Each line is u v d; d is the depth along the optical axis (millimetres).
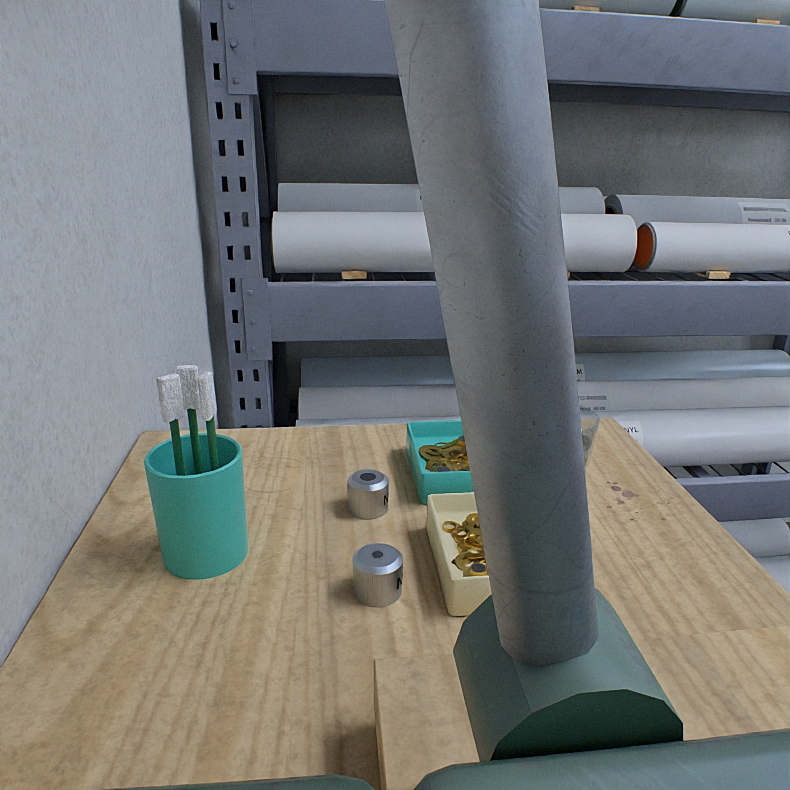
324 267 1024
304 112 1327
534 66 62
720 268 1100
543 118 65
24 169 398
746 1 924
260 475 549
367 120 1346
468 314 72
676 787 79
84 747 298
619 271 1095
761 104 1370
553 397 76
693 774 81
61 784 280
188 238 877
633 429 1198
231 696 330
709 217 1196
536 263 69
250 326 1000
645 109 1395
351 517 491
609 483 546
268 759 296
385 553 402
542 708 87
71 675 339
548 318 72
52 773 285
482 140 63
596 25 884
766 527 1553
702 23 896
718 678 292
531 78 62
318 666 351
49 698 324
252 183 920
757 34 909
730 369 1507
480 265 69
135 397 624
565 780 80
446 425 591
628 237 1044
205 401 387
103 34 543
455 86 61
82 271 494
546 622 89
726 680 291
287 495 519
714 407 1360
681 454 1211
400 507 505
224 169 908
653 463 581
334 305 1004
